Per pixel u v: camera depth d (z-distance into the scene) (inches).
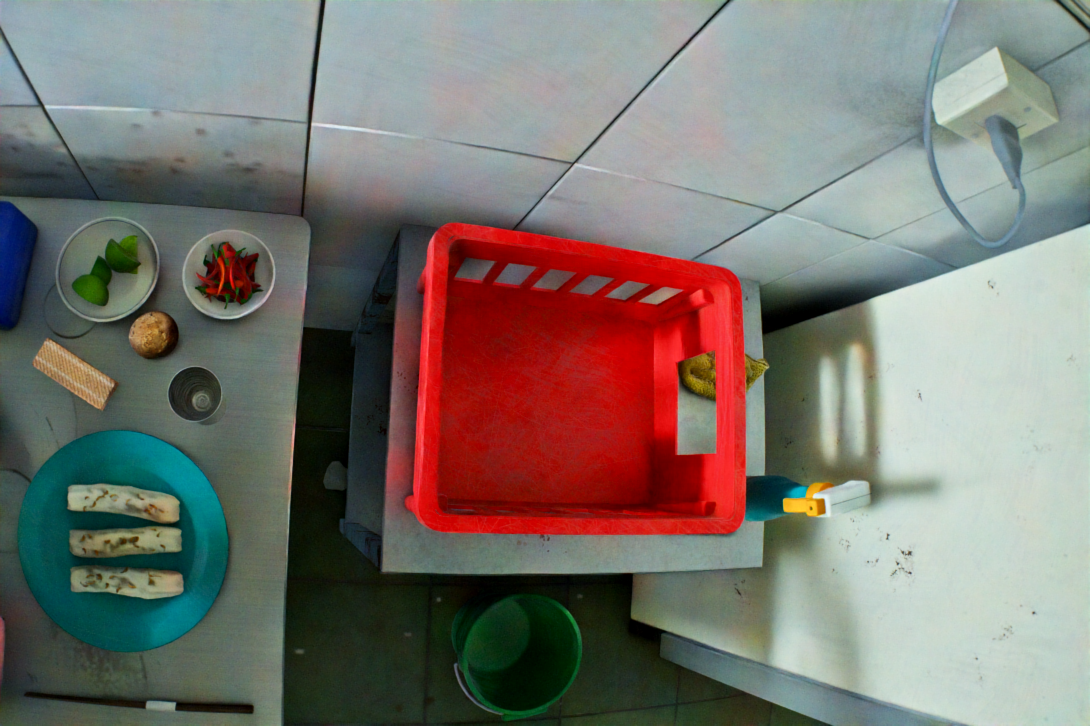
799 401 36.81
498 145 23.15
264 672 24.34
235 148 23.66
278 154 24.20
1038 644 19.54
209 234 25.13
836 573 32.24
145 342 23.68
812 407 35.65
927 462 27.08
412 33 16.92
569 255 25.11
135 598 23.30
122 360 24.59
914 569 27.01
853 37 14.67
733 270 34.18
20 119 20.35
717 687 57.09
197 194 27.75
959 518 24.81
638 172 24.35
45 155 23.29
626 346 31.48
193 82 19.12
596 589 55.41
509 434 29.50
